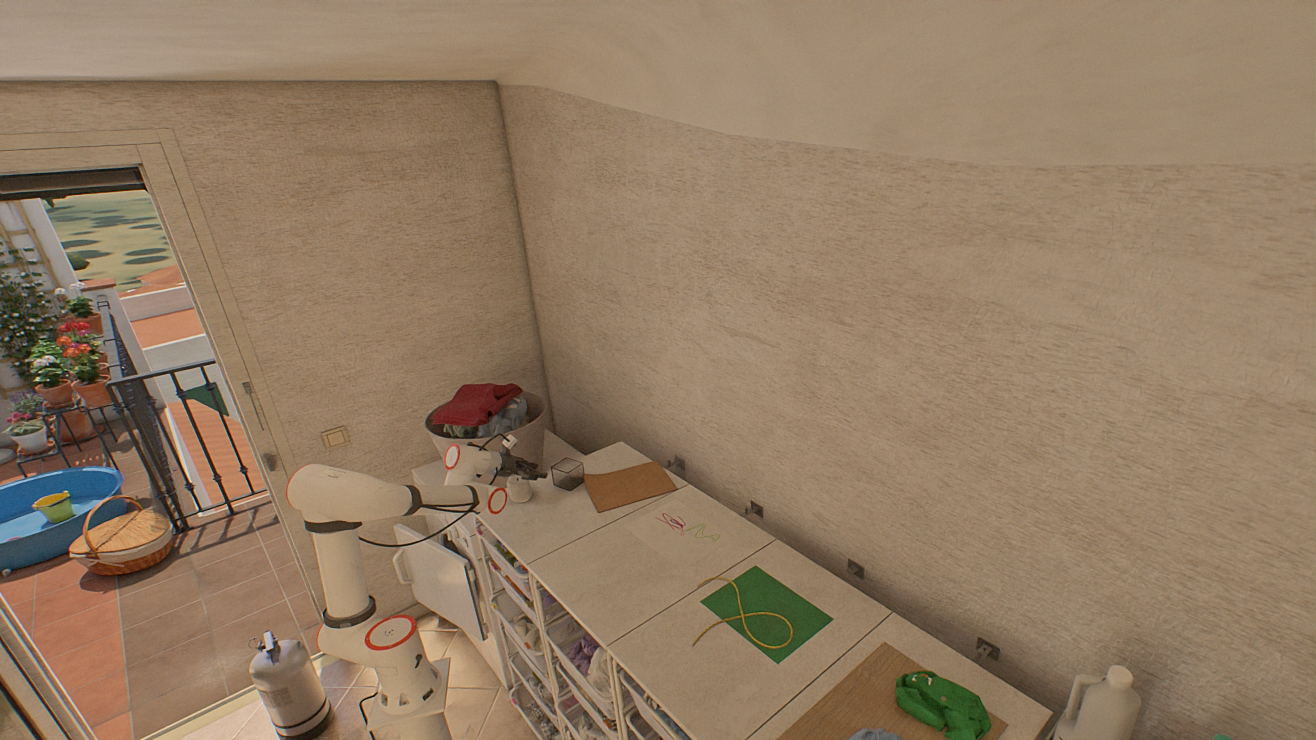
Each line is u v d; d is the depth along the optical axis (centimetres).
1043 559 148.1
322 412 256.5
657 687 151.0
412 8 142.0
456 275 276.2
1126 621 138.1
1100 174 115.4
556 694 212.4
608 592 179.4
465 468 192.2
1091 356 126.4
